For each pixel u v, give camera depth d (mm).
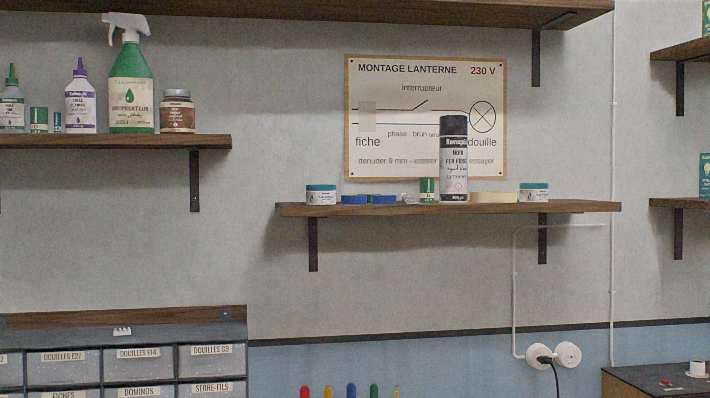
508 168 1665
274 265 1567
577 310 1712
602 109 1706
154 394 1345
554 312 1700
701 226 1769
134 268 1510
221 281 1546
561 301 1703
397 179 1605
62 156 1474
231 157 1541
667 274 1756
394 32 1601
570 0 1443
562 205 1455
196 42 1519
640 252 1739
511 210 1434
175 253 1526
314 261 1576
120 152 1497
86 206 1487
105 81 1486
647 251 1743
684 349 1772
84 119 1337
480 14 1505
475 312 1662
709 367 1669
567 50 1683
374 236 1609
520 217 1675
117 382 1331
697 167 1761
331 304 1595
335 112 1582
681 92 1737
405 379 1634
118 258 1503
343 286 1599
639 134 1727
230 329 1448
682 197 1750
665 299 1757
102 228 1495
